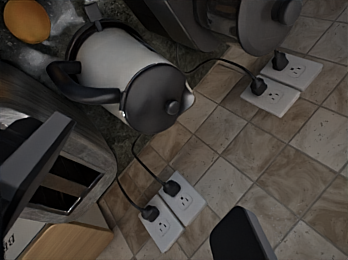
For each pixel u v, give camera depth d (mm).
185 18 368
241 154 544
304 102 521
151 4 393
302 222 425
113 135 636
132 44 412
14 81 370
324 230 404
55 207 411
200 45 407
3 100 304
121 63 377
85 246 564
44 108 363
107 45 419
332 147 454
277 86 554
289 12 278
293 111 525
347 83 492
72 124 75
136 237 591
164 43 592
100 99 341
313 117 497
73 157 380
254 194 490
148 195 629
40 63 466
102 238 584
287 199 454
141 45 416
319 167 450
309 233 413
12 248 517
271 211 459
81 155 387
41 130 64
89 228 545
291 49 600
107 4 482
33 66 462
